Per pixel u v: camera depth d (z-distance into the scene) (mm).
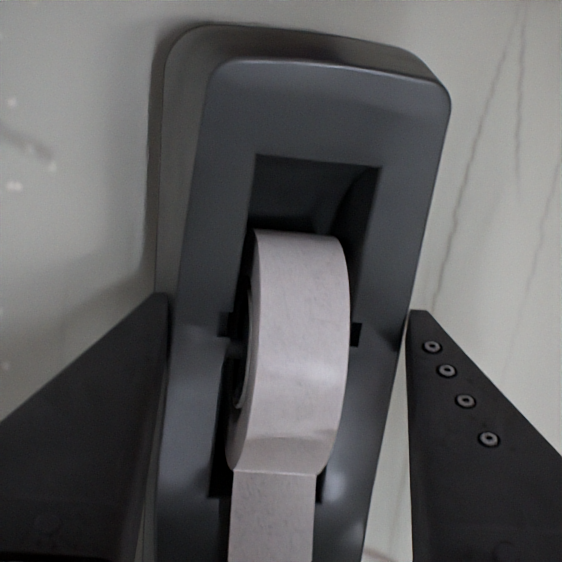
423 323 269
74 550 209
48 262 306
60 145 303
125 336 259
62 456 227
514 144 320
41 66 299
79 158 304
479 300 325
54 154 303
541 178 322
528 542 215
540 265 326
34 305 307
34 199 304
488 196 321
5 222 303
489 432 239
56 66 300
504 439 238
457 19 313
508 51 316
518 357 328
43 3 297
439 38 313
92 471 224
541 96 319
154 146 306
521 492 225
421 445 237
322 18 308
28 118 301
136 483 228
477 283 324
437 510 221
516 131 320
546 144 321
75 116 302
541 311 328
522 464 232
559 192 324
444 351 260
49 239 306
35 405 239
